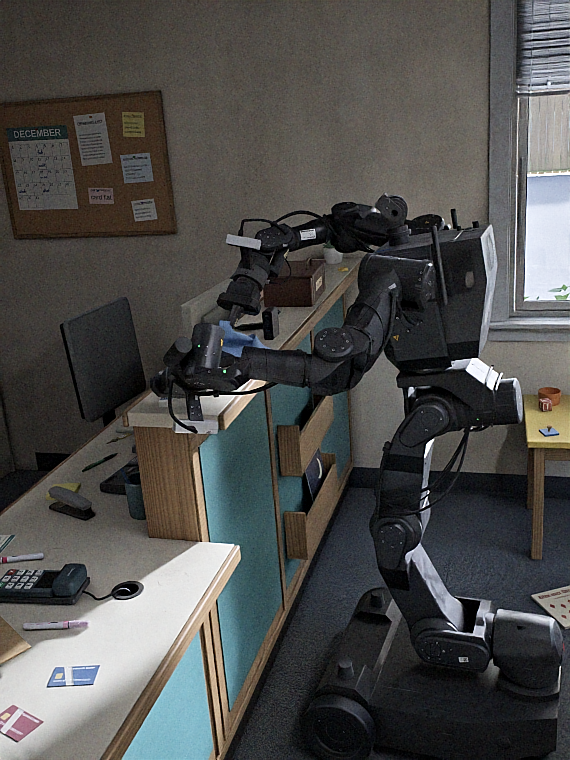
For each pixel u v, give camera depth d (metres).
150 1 3.346
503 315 3.381
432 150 3.255
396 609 2.577
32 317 3.988
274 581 2.581
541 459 3.006
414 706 2.200
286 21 3.236
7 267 3.931
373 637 2.456
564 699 2.425
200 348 1.629
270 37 3.271
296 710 2.460
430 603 2.251
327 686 2.246
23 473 4.263
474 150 3.214
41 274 3.896
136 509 2.083
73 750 1.348
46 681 1.518
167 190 3.574
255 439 2.365
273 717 2.440
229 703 2.191
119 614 1.704
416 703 2.210
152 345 3.869
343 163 3.361
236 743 2.327
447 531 3.392
